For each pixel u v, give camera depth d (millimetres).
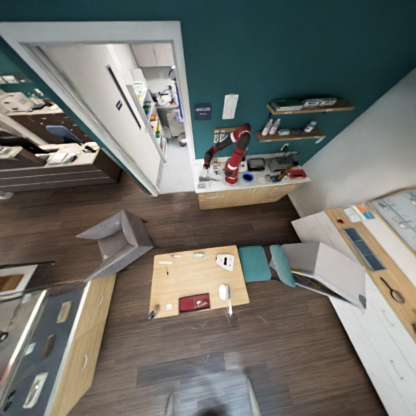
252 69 865
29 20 596
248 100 1049
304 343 1432
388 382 1109
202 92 955
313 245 1286
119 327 1499
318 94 1074
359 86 1054
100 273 1237
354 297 1005
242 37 726
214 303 1061
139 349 1405
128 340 1442
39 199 2458
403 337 992
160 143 2779
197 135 1306
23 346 812
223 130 1264
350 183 1470
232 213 2305
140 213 2301
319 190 1858
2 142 1717
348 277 1077
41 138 3075
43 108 2648
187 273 1177
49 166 1953
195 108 1051
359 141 1350
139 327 1499
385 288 1080
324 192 1787
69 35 643
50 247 1982
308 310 1585
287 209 2351
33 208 2351
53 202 2422
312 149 1751
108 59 1278
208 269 1195
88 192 2549
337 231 1397
